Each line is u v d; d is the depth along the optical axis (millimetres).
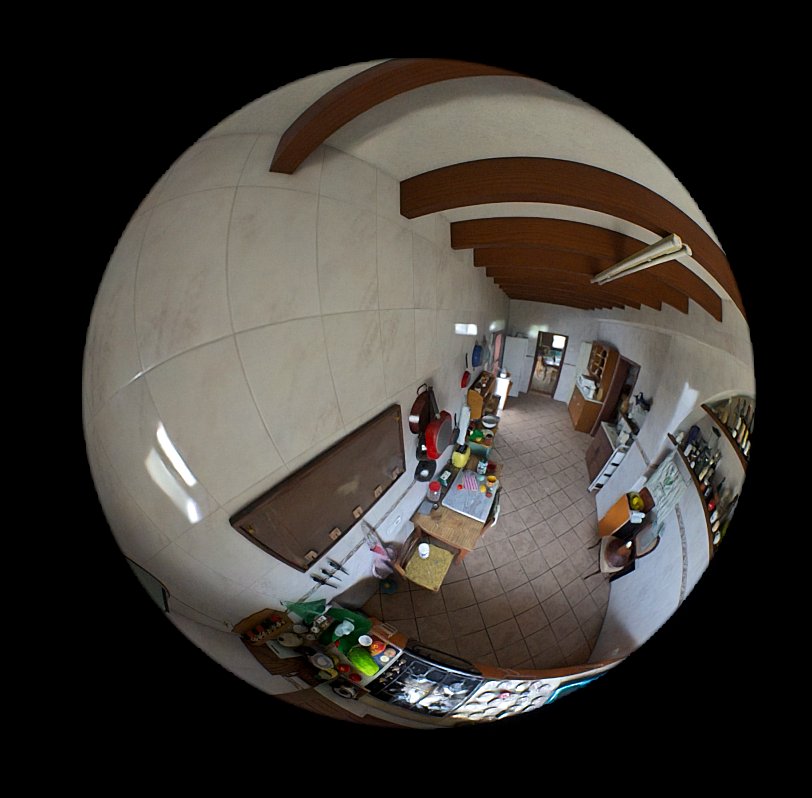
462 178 383
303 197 264
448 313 1196
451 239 982
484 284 1885
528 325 4695
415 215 587
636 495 1014
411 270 754
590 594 656
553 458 2870
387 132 180
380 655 331
